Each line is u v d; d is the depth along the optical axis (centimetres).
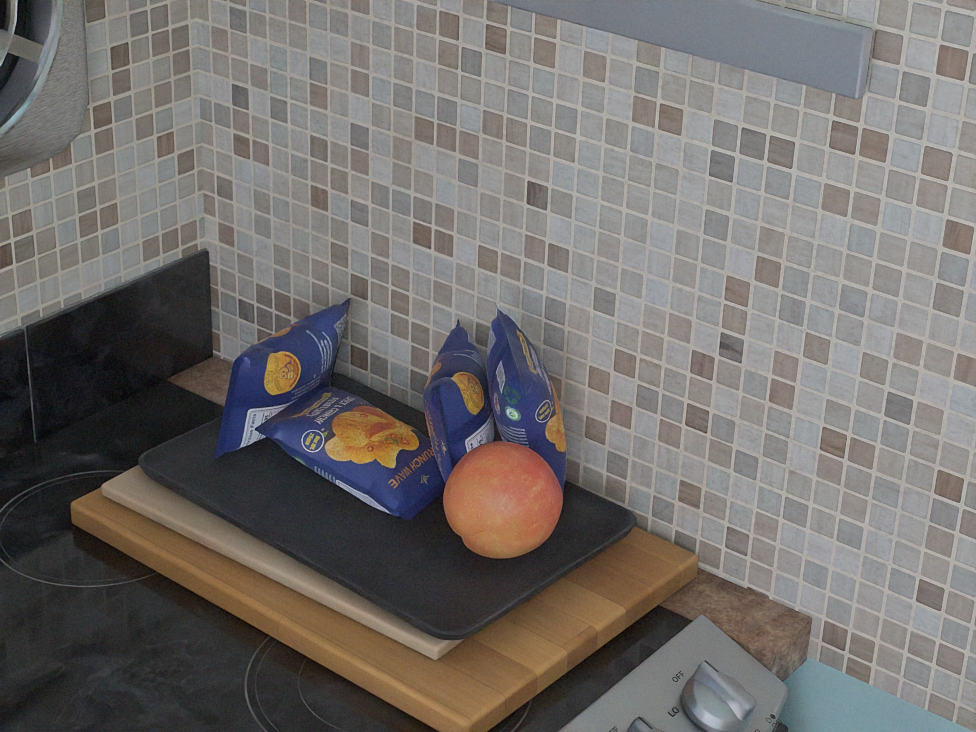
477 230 146.2
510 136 140.8
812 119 124.1
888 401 128.2
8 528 145.5
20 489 150.5
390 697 127.6
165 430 159.5
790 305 130.4
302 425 142.5
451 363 142.6
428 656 129.3
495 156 142.4
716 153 129.8
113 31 150.7
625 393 142.7
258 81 155.5
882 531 132.3
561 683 130.9
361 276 156.1
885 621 135.0
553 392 139.6
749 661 134.9
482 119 141.9
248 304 166.3
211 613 136.7
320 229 157.2
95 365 160.1
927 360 125.1
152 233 161.4
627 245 137.5
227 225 164.3
